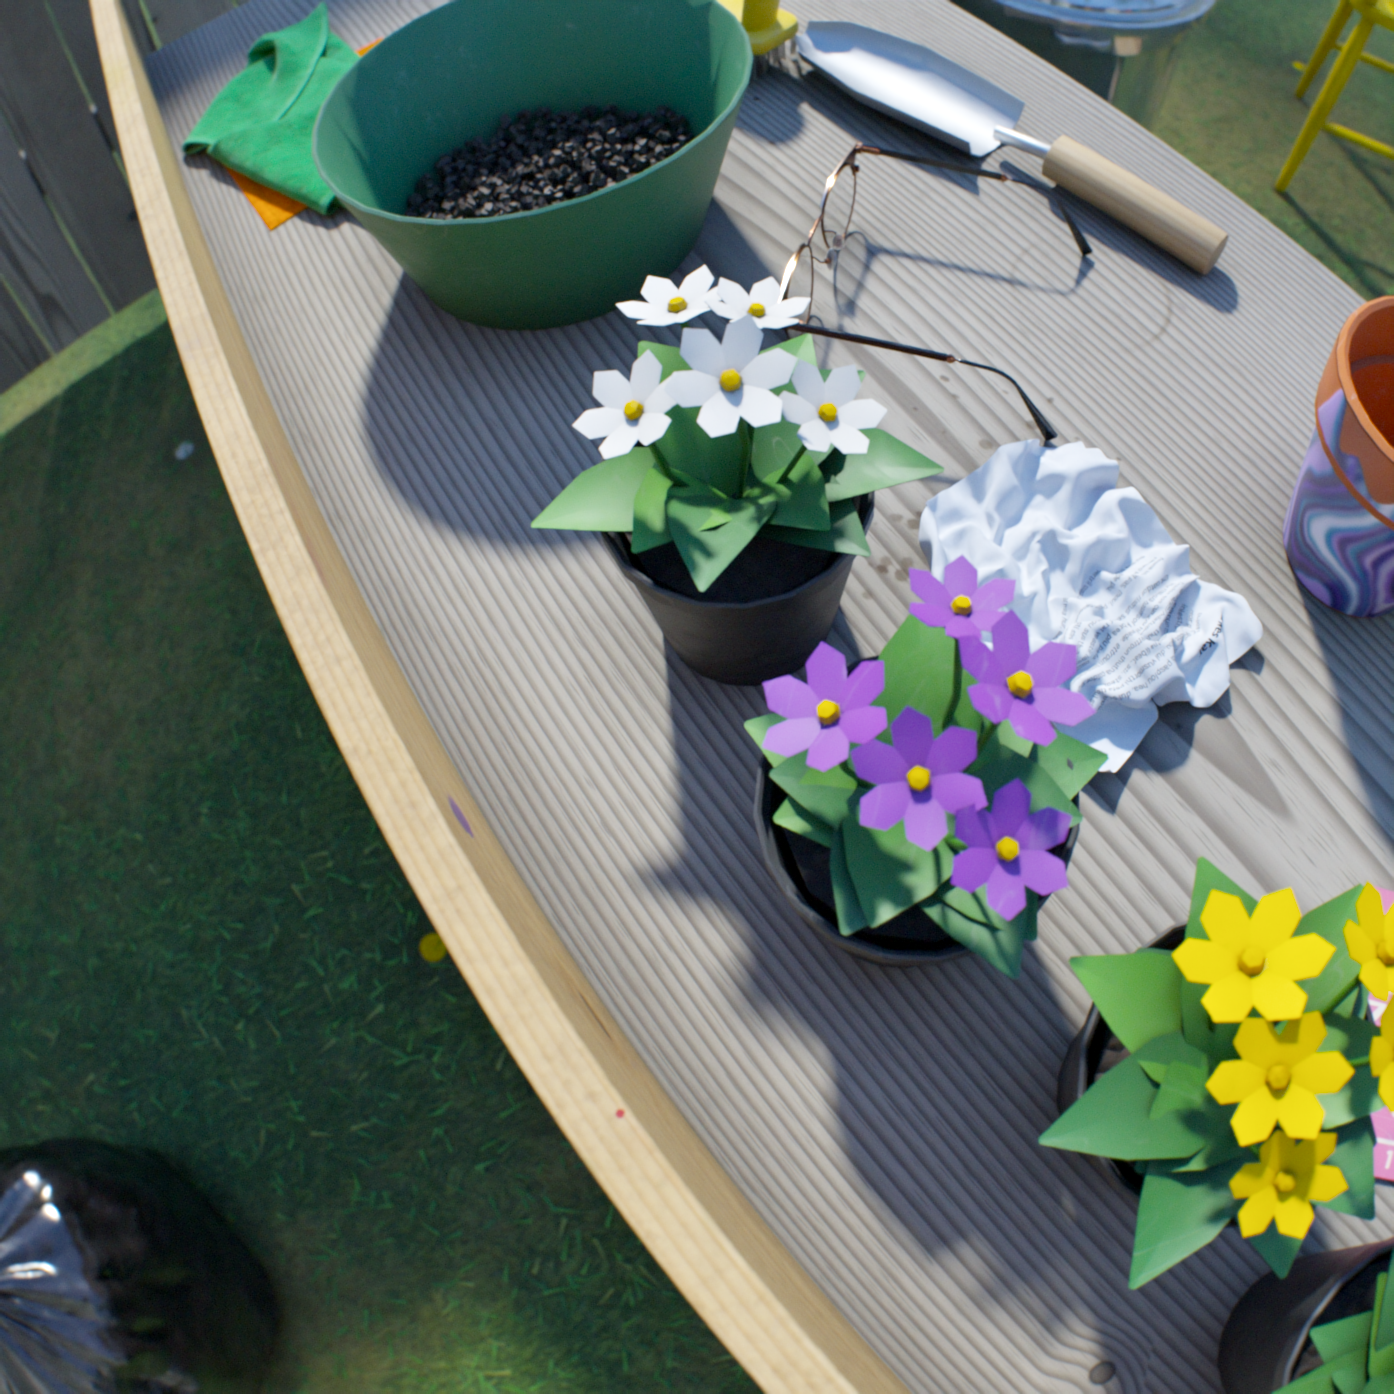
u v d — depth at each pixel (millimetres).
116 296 1587
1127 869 384
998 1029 353
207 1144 974
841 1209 318
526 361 512
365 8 719
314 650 296
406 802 272
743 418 323
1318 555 424
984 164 595
